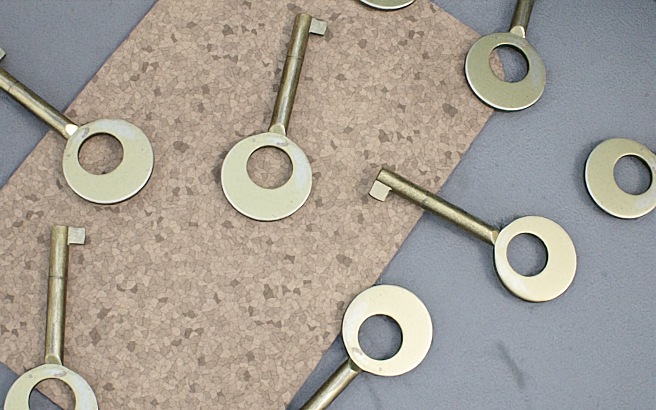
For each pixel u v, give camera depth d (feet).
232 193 1.301
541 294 1.327
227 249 1.300
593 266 1.362
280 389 1.261
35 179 1.295
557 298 1.344
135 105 1.336
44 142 1.309
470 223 1.323
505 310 1.332
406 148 1.362
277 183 1.330
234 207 1.299
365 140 1.359
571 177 1.392
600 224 1.378
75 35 1.366
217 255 1.297
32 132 1.324
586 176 1.374
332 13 1.402
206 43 1.370
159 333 1.263
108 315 1.261
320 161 1.344
